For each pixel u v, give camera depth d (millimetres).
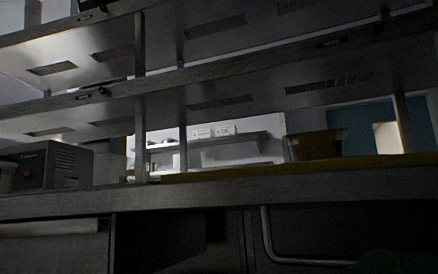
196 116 1312
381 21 786
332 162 467
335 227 1030
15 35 1332
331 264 440
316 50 856
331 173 423
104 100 1095
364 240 996
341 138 785
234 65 937
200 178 540
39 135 1514
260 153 3356
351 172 415
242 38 1329
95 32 1249
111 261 552
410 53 876
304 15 1204
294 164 486
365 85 1072
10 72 1562
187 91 1045
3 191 893
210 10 1143
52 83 1691
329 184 421
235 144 3513
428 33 787
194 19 1189
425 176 387
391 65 938
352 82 1049
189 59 1482
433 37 797
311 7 1162
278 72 936
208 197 479
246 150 3452
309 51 863
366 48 831
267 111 1288
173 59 1476
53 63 1481
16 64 1486
